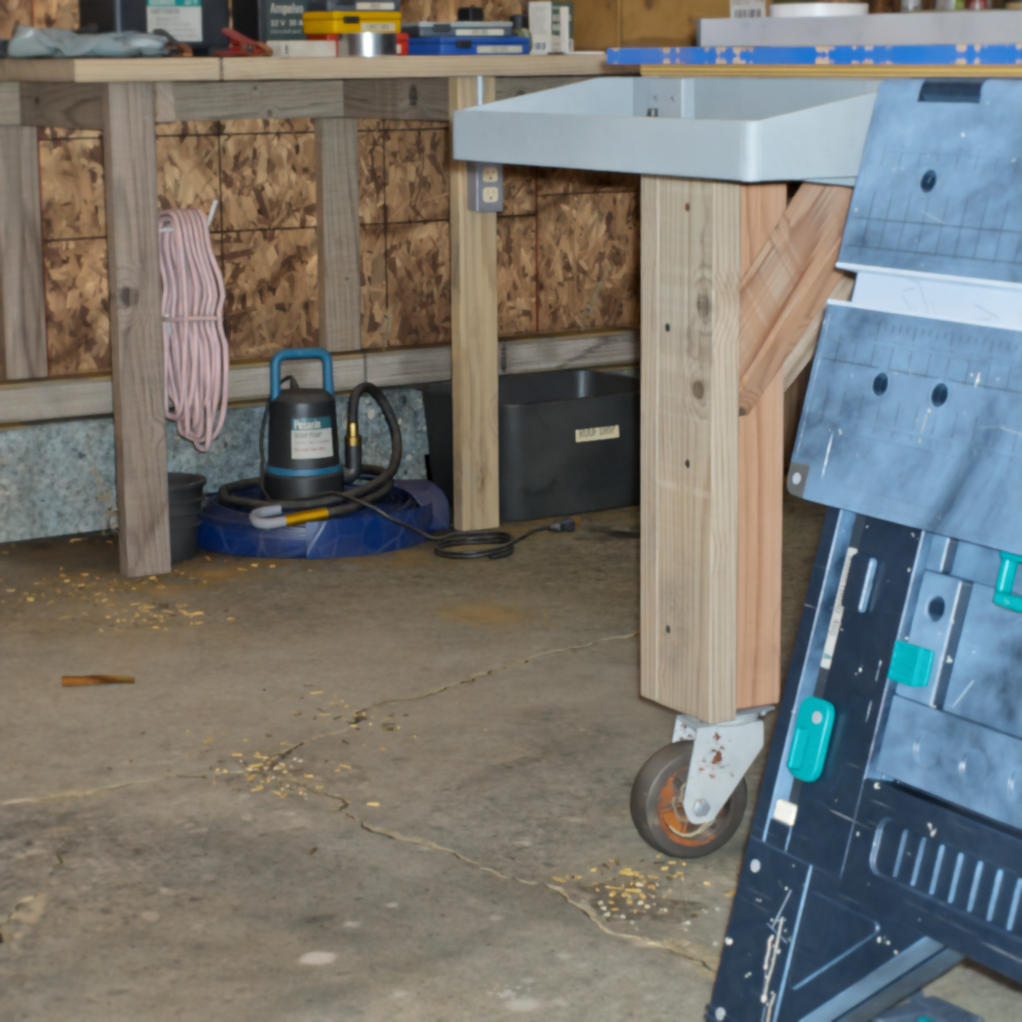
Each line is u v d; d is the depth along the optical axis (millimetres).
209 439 4456
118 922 2696
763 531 2818
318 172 5198
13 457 4798
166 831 3011
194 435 4484
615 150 2373
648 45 5117
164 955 2597
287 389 4849
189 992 2494
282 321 5225
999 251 1986
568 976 2528
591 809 3084
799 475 2161
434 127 5367
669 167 2292
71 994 2491
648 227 2787
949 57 2241
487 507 4892
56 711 3566
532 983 2510
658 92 2695
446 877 2834
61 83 4592
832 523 2176
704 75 2660
